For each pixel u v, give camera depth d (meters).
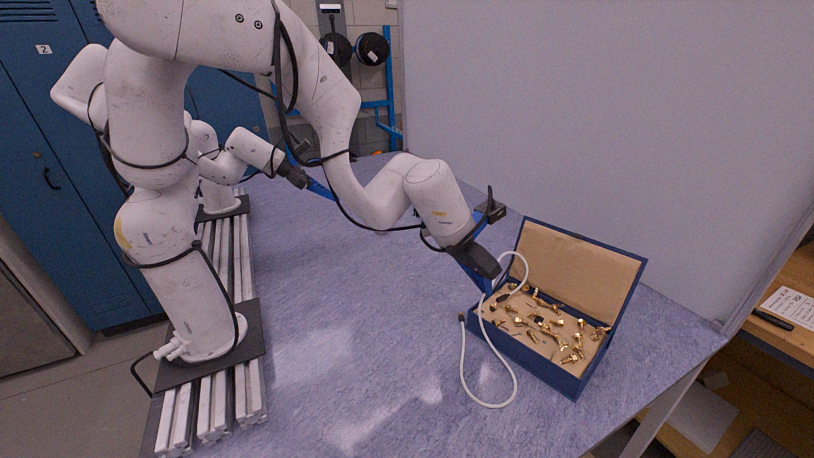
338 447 0.494
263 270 0.902
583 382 0.564
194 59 0.336
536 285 0.710
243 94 1.582
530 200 1.106
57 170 1.397
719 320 0.678
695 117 0.632
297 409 0.549
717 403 1.166
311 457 0.483
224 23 0.319
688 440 1.084
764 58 0.525
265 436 0.510
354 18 2.088
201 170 0.796
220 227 1.046
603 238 0.887
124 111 0.394
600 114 0.807
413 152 1.858
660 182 0.720
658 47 0.658
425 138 1.682
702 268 0.687
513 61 1.018
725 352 1.424
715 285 0.672
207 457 0.484
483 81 1.169
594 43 0.774
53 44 1.224
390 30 2.218
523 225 0.722
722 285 0.661
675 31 0.625
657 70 0.670
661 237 0.748
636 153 0.752
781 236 0.561
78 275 1.612
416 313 0.743
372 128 2.478
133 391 1.554
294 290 0.824
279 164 0.845
